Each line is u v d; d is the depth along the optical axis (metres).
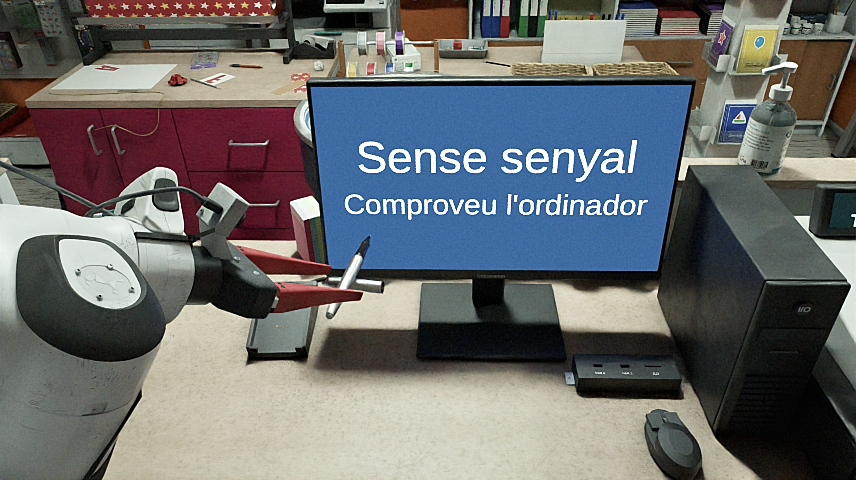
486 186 0.936
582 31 2.370
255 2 2.301
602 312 1.089
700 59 3.564
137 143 2.190
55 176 2.278
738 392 0.816
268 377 0.978
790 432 0.872
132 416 0.919
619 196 0.935
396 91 0.874
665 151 0.899
